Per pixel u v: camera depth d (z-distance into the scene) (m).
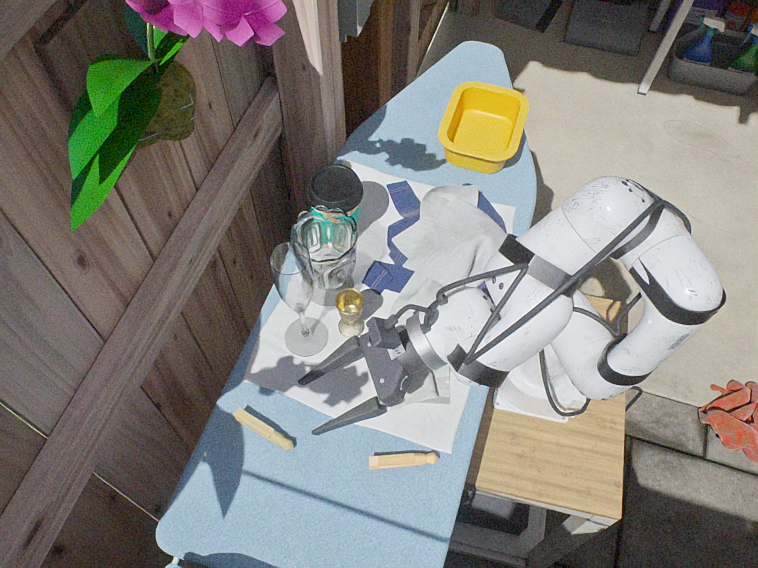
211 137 1.036
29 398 0.772
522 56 2.670
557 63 2.650
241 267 1.312
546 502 1.053
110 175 0.647
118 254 0.871
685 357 1.972
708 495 1.760
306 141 1.228
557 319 0.730
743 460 1.811
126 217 0.865
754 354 1.980
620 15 2.688
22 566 0.785
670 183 2.326
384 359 0.852
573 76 2.611
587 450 1.092
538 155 2.390
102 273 0.847
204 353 1.250
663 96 2.556
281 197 1.428
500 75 1.330
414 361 0.834
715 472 1.793
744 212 2.262
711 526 1.719
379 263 1.084
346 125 1.615
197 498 0.889
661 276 0.725
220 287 1.236
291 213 1.532
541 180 2.329
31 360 0.757
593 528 1.120
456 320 0.799
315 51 1.040
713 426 1.786
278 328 1.024
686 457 1.814
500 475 1.069
